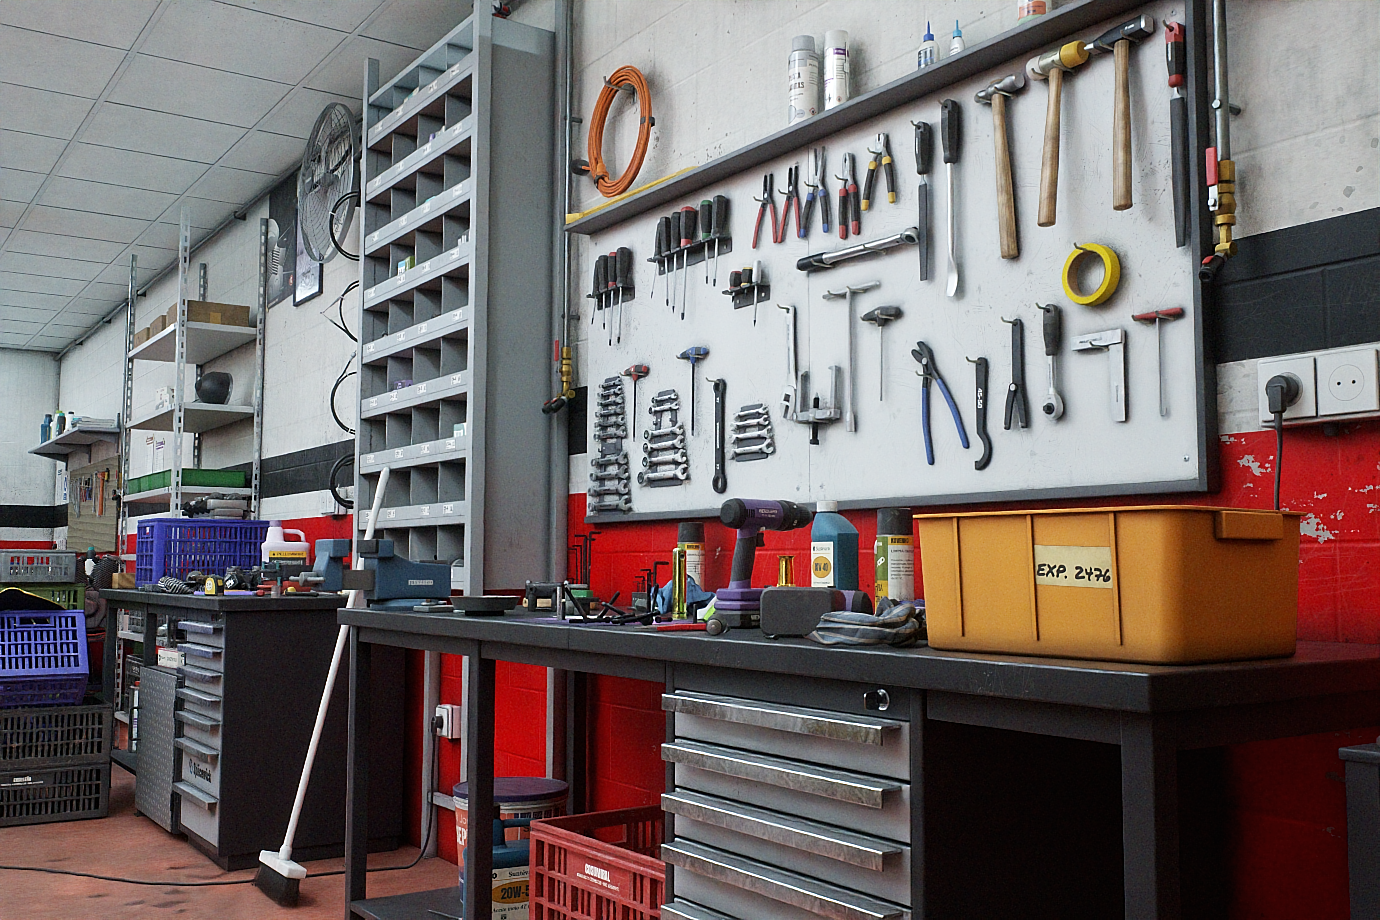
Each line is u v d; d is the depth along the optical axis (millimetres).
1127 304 2144
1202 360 2010
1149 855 1314
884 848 1611
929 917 1575
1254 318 1979
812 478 2790
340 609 3203
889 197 2605
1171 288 2076
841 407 2723
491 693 2629
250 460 6368
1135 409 2121
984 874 1632
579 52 3791
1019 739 1683
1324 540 1871
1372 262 1833
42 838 4611
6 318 9755
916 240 2537
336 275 5454
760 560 2963
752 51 3083
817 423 2760
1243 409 1986
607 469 3501
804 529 2839
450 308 3816
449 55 3868
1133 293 2136
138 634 6512
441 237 4041
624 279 3433
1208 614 1412
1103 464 2168
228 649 4158
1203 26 2067
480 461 3569
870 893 1652
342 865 4202
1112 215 2178
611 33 3642
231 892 3857
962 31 2516
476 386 3577
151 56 4718
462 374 3641
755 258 2997
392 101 4348
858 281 2698
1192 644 1392
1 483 10970
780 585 2178
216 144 5713
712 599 2734
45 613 4940
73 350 10771
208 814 4227
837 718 1687
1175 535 1381
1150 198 2117
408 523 3911
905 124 2604
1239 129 2015
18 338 10615
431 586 3107
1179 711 1352
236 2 4271
